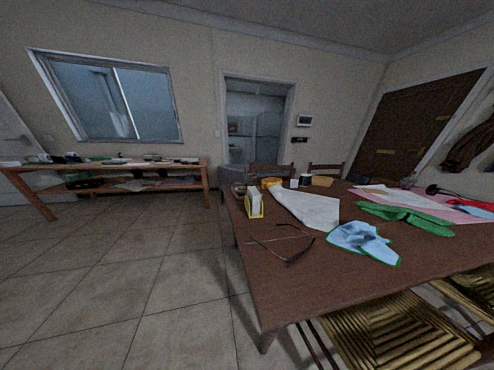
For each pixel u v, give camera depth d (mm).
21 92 1465
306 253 395
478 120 1465
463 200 753
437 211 665
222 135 2116
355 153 2726
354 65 2039
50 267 1007
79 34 1359
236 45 1649
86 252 1144
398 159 2110
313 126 2379
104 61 1529
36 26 1283
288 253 393
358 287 307
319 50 1854
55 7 1255
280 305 269
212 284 925
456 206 718
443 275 350
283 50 1769
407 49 1879
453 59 1573
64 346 635
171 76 1661
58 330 686
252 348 647
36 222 1507
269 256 381
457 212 661
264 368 591
